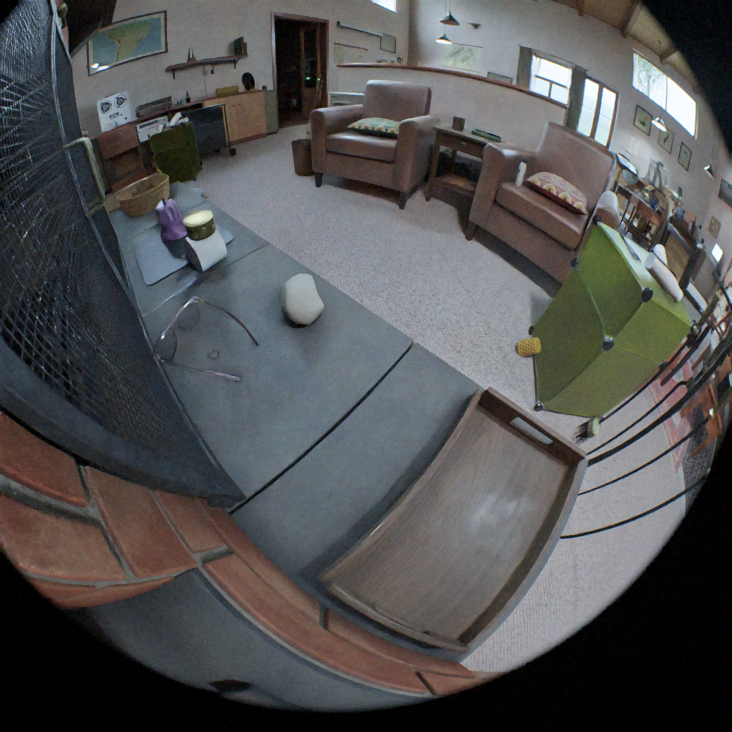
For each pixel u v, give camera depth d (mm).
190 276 565
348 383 385
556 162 1111
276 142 3245
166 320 467
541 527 170
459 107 1736
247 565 145
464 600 120
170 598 58
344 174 1730
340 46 3810
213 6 1970
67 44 242
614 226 612
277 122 3657
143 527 83
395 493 262
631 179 1665
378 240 1393
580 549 218
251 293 526
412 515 231
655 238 1358
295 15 2845
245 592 93
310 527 230
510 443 283
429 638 70
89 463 186
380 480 276
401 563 183
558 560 235
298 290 434
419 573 168
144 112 2121
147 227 760
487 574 143
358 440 320
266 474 281
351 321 475
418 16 4120
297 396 369
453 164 1831
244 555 156
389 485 270
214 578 92
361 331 459
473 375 801
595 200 953
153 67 2083
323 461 298
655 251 365
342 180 2056
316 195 1824
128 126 2048
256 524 228
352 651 56
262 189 1935
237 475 276
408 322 983
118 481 100
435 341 915
